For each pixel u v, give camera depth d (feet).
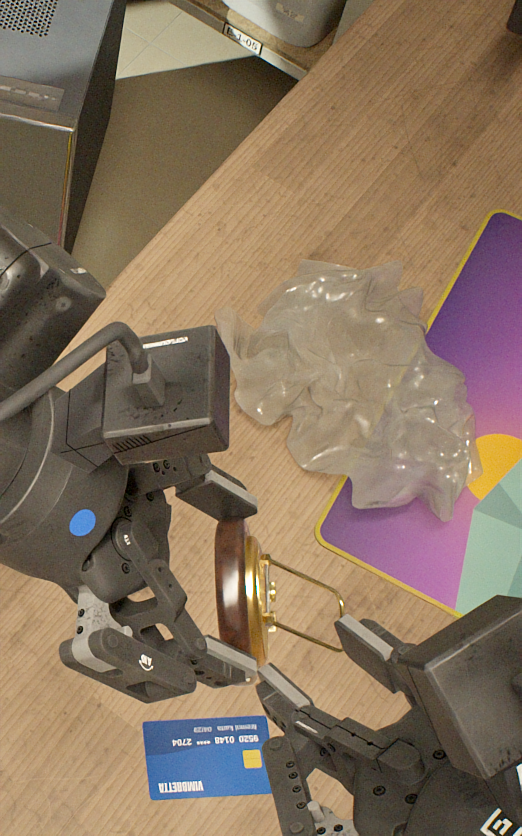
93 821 3.016
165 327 3.549
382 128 3.841
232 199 3.724
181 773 3.063
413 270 3.646
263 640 2.130
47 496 1.768
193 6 6.778
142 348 1.562
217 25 6.766
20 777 3.052
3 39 6.017
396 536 3.315
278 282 3.617
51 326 1.656
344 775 1.840
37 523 1.784
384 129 3.840
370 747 1.758
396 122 3.852
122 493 1.836
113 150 7.584
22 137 5.924
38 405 1.803
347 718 1.817
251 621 2.086
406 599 3.256
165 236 3.667
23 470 1.775
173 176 7.523
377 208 3.726
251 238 3.673
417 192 3.753
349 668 3.180
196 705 3.133
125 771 3.064
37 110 5.864
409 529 3.323
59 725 3.103
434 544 3.309
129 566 1.930
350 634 1.983
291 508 3.346
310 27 6.495
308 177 3.763
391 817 1.679
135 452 1.676
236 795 3.046
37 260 1.592
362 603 3.248
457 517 3.341
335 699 3.148
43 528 1.793
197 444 1.647
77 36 6.037
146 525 1.937
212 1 6.741
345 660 3.188
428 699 1.433
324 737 1.818
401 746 1.727
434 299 3.610
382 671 1.942
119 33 6.873
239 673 2.057
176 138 7.632
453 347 3.541
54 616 3.211
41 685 3.141
